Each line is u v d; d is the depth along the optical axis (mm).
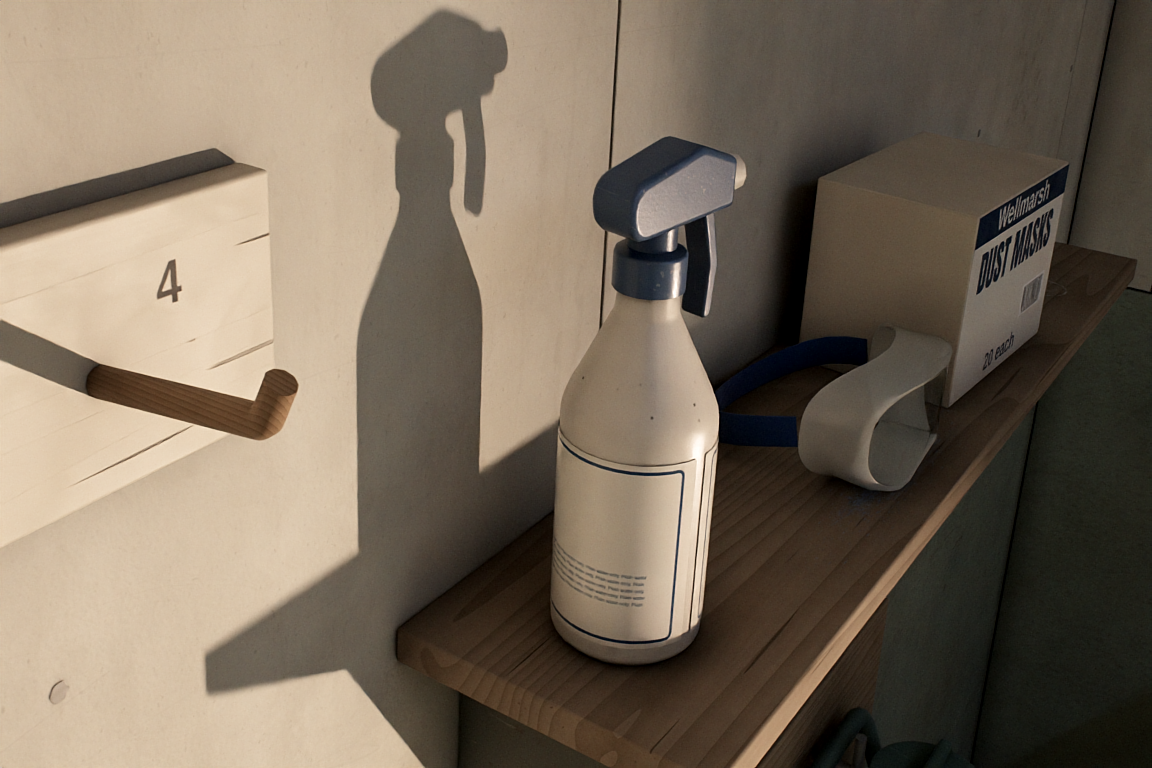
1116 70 1957
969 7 1357
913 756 1381
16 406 467
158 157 518
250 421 445
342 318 633
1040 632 2265
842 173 1048
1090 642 2221
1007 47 1513
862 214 1020
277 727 664
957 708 2186
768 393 1028
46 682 532
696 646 731
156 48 505
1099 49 1925
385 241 647
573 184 783
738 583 789
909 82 1255
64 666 538
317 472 644
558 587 716
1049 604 2242
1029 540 2230
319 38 577
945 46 1321
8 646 512
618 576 686
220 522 595
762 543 831
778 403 1013
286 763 678
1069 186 1976
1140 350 2047
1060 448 2157
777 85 1000
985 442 973
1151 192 1977
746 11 926
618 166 645
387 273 654
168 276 512
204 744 621
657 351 663
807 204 1108
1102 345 2076
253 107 554
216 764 632
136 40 497
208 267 528
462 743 817
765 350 1105
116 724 570
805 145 1074
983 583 2131
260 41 548
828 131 1110
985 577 2133
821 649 735
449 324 709
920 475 922
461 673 712
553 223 775
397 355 676
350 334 641
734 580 792
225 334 545
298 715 677
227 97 540
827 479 909
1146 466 2091
